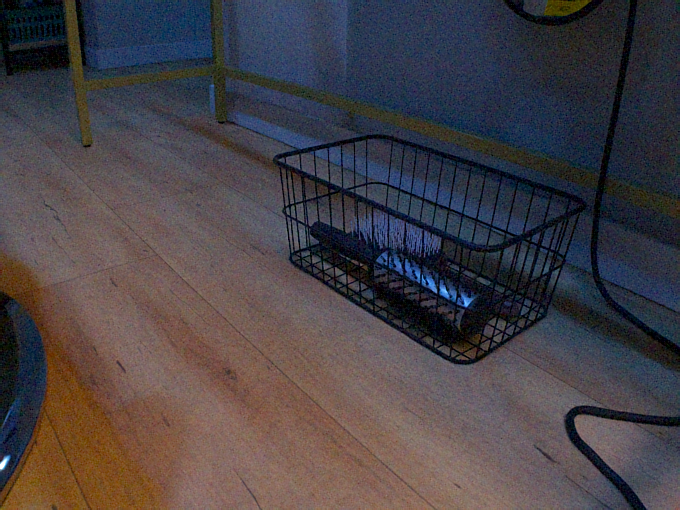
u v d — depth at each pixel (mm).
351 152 987
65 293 614
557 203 689
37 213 816
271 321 576
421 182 870
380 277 593
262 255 707
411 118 810
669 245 586
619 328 570
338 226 790
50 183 933
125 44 2083
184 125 1284
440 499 379
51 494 370
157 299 609
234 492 382
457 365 516
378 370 508
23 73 2036
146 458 407
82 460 401
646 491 378
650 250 604
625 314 584
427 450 421
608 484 386
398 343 546
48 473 387
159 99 1547
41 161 1044
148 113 1394
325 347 538
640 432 433
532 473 399
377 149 931
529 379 497
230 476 395
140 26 2092
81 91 1074
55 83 1813
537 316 591
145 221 795
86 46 2156
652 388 482
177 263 684
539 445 424
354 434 436
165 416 448
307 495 382
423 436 435
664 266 595
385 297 622
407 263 580
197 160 1048
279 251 718
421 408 464
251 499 377
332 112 1019
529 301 618
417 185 879
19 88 1751
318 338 551
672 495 373
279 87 1059
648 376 498
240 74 1162
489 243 750
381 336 556
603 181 593
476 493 383
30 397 435
